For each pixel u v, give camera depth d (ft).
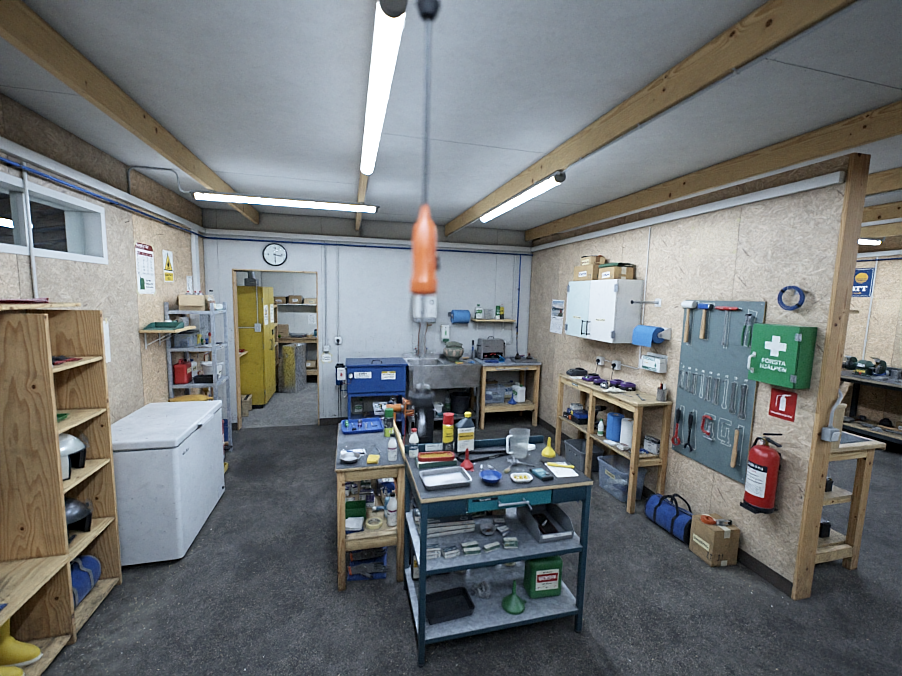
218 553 8.815
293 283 26.291
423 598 6.123
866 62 5.103
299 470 12.996
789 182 7.895
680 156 8.591
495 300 18.781
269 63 5.453
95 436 7.416
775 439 8.176
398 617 7.192
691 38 4.719
